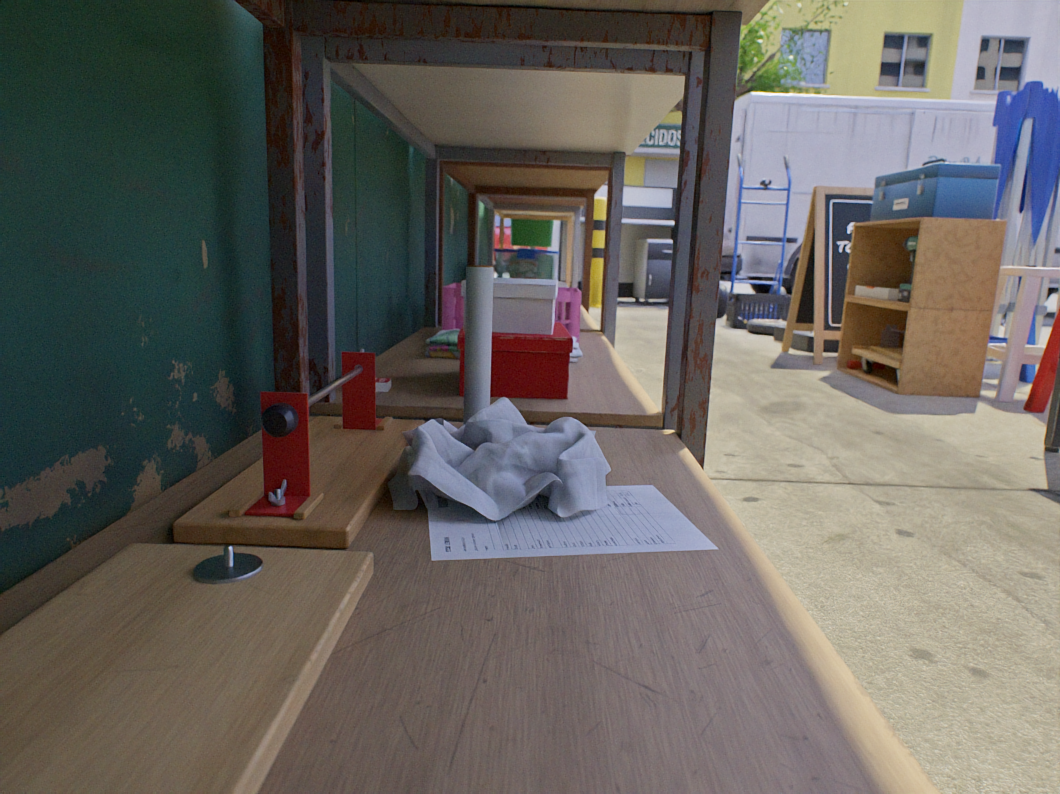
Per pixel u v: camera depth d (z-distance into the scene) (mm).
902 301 2562
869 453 1708
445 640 447
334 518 591
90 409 656
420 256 2400
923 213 2481
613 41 890
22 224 562
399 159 1997
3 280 544
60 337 611
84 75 630
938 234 2396
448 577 533
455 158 2115
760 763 348
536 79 1264
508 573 543
